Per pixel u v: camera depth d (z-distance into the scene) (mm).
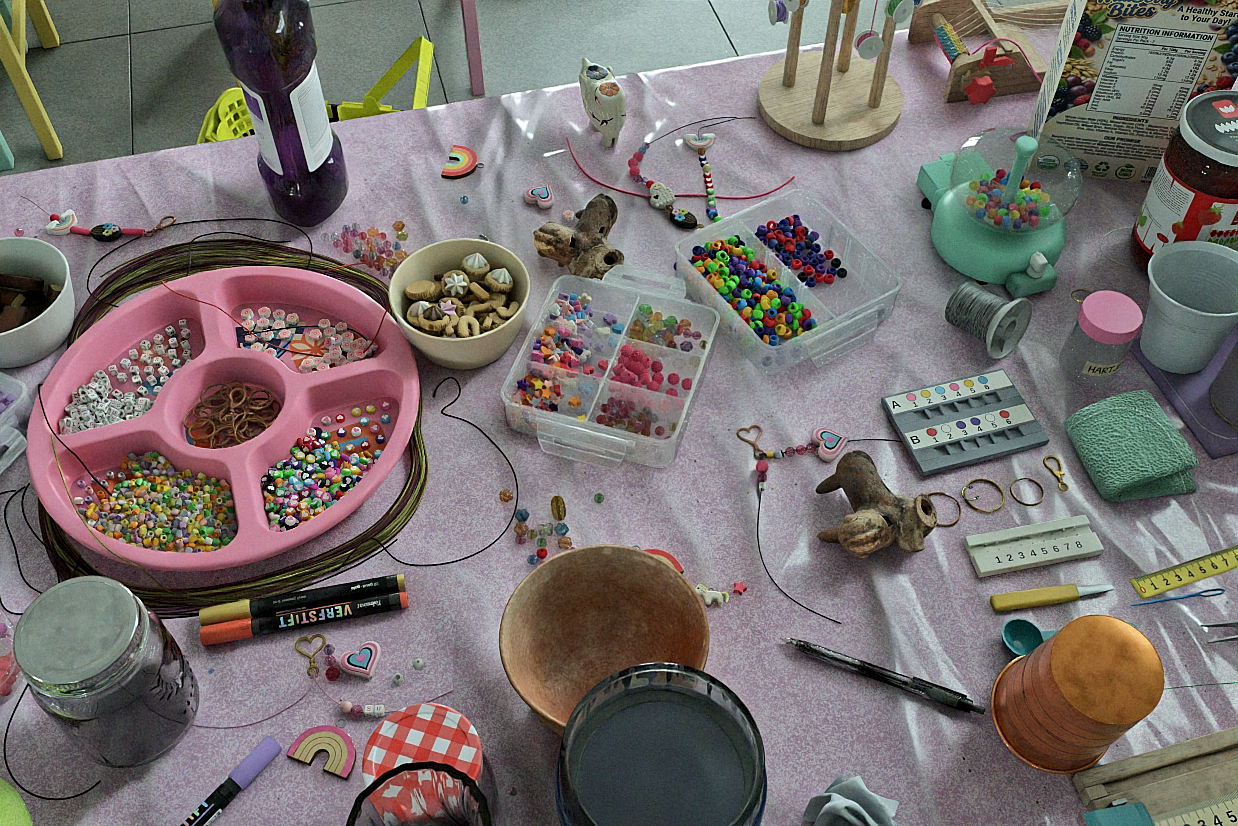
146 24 2539
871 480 865
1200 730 786
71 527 846
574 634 813
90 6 2579
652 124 1165
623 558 784
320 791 761
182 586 852
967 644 824
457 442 930
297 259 1047
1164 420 902
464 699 799
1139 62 1018
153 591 845
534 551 869
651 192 1094
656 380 954
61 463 891
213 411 935
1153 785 750
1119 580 855
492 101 1187
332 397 939
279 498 880
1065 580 855
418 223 1080
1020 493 901
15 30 2214
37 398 918
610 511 891
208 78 2426
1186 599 846
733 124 1165
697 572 859
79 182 1113
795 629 831
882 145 1146
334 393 937
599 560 787
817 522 885
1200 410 946
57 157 2271
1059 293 1027
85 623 699
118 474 901
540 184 1112
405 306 981
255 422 934
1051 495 900
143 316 985
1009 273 1012
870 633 829
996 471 913
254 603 829
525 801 757
